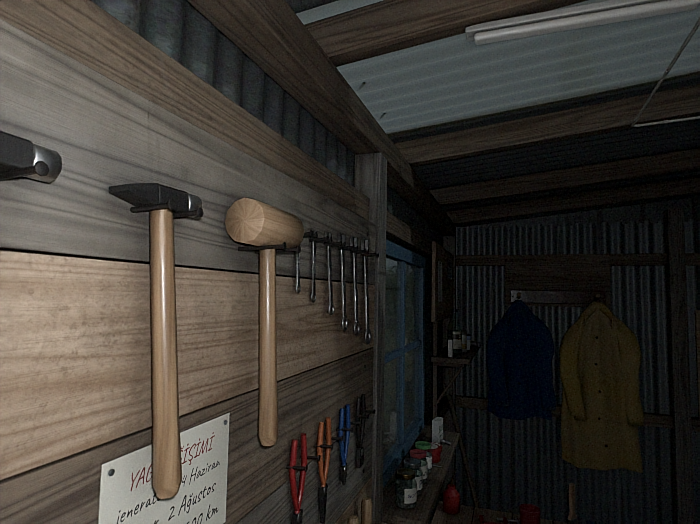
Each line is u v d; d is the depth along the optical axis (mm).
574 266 2802
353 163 1334
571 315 2854
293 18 777
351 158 1330
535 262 2881
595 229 2842
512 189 2325
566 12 817
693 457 2585
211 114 609
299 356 802
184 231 520
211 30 701
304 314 822
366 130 1171
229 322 603
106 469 417
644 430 2674
